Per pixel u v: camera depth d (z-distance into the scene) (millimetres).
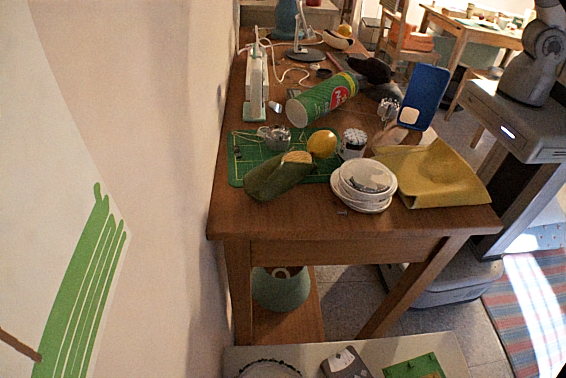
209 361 441
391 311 725
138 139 177
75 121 110
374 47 2933
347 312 1145
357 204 449
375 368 575
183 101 291
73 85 107
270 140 558
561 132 576
